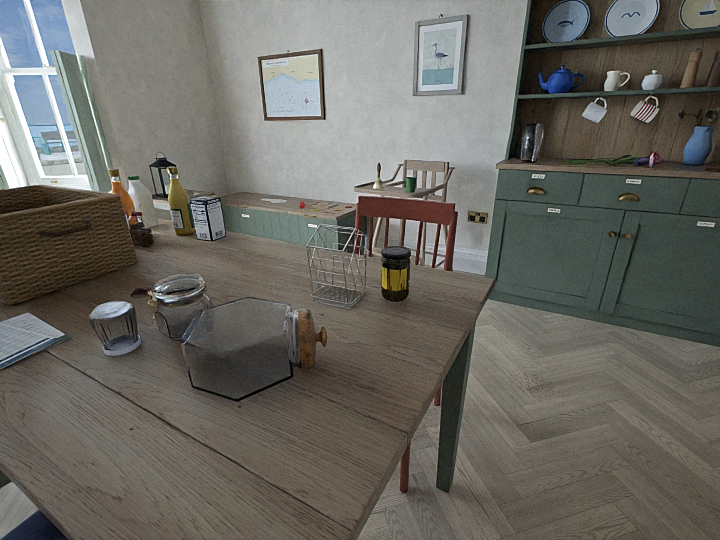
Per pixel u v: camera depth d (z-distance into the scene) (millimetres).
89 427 526
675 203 1817
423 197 2369
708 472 1276
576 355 1910
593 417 1516
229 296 913
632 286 2038
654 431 1445
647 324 2088
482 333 2117
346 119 3042
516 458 1340
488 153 2593
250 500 422
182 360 671
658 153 1987
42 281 924
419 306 849
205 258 1168
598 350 1947
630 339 2038
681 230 1848
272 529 391
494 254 2350
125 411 555
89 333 762
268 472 455
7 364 657
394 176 2700
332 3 2771
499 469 1299
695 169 1792
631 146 2160
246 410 553
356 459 470
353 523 396
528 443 1401
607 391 1658
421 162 2633
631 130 2135
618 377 1745
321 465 463
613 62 2071
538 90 2290
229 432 514
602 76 2115
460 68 2476
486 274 2422
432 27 2484
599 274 2092
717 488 1221
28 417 546
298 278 1010
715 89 1780
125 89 2964
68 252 964
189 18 3313
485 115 2519
